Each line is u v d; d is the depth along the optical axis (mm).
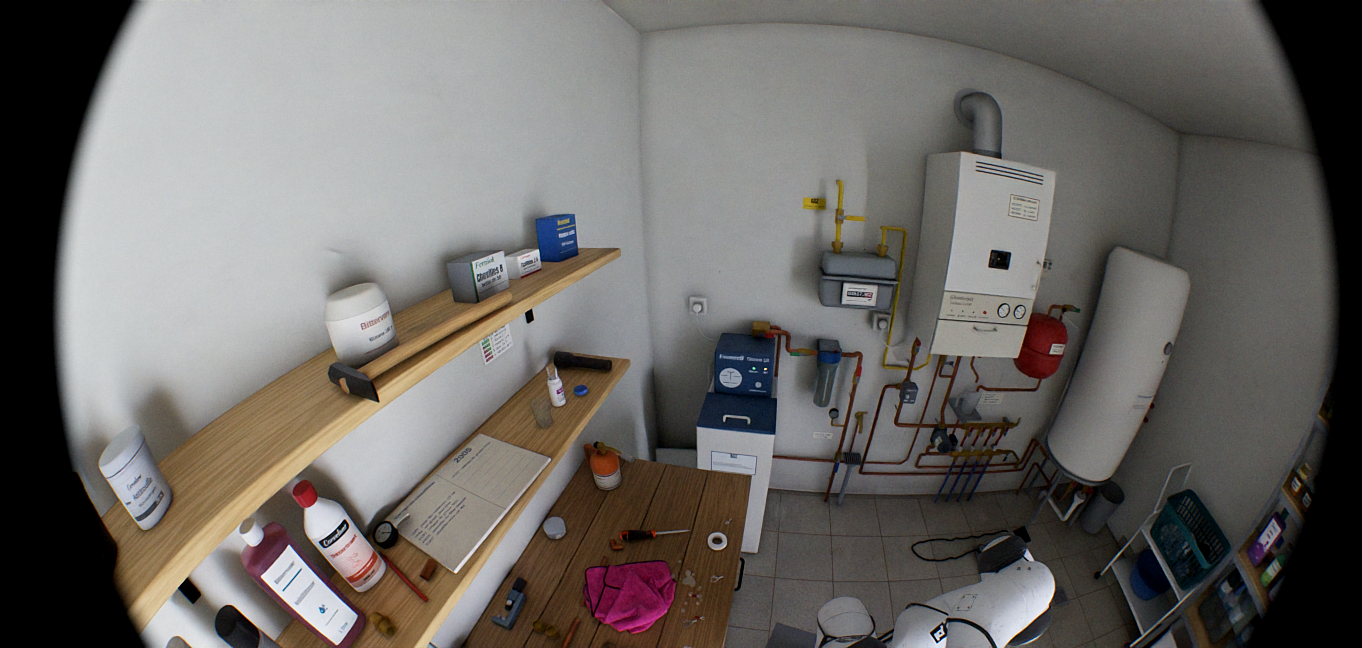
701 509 1043
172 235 119
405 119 469
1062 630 806
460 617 576
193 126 113
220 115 149
